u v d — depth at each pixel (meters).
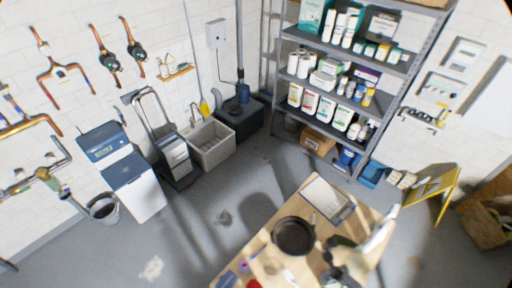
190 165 2.533
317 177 1.653
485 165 2.000
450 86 1.827
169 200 2.467
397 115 2.307
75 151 1.929
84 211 2.172
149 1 1.773
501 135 1.722
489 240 2.020
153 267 2.009
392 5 1.478
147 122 2.329
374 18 1.862
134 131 2.268
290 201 1.523
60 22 1.442
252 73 3.208
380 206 2.446
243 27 2.646
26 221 1.902
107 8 1.594
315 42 1.998
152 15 1.843
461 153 2.086
